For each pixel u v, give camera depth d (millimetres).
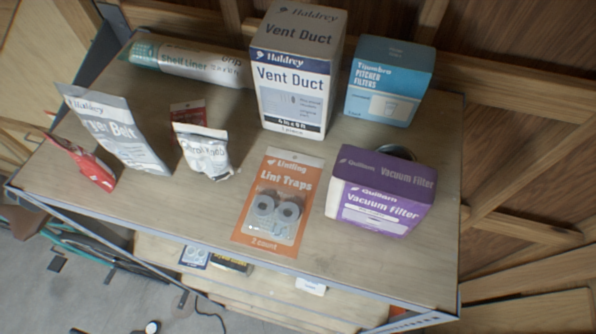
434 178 404
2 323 2039
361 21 704
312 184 549
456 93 662
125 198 534
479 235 1418
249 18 708
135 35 748
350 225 512
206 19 708
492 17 619
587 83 610
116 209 524
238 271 834
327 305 844
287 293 859
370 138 600
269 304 1238
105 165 516
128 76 679
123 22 772
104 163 528
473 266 1751
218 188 545
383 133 606
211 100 646
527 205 1122
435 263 482
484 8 609
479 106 813
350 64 703
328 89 477
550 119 785
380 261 483
